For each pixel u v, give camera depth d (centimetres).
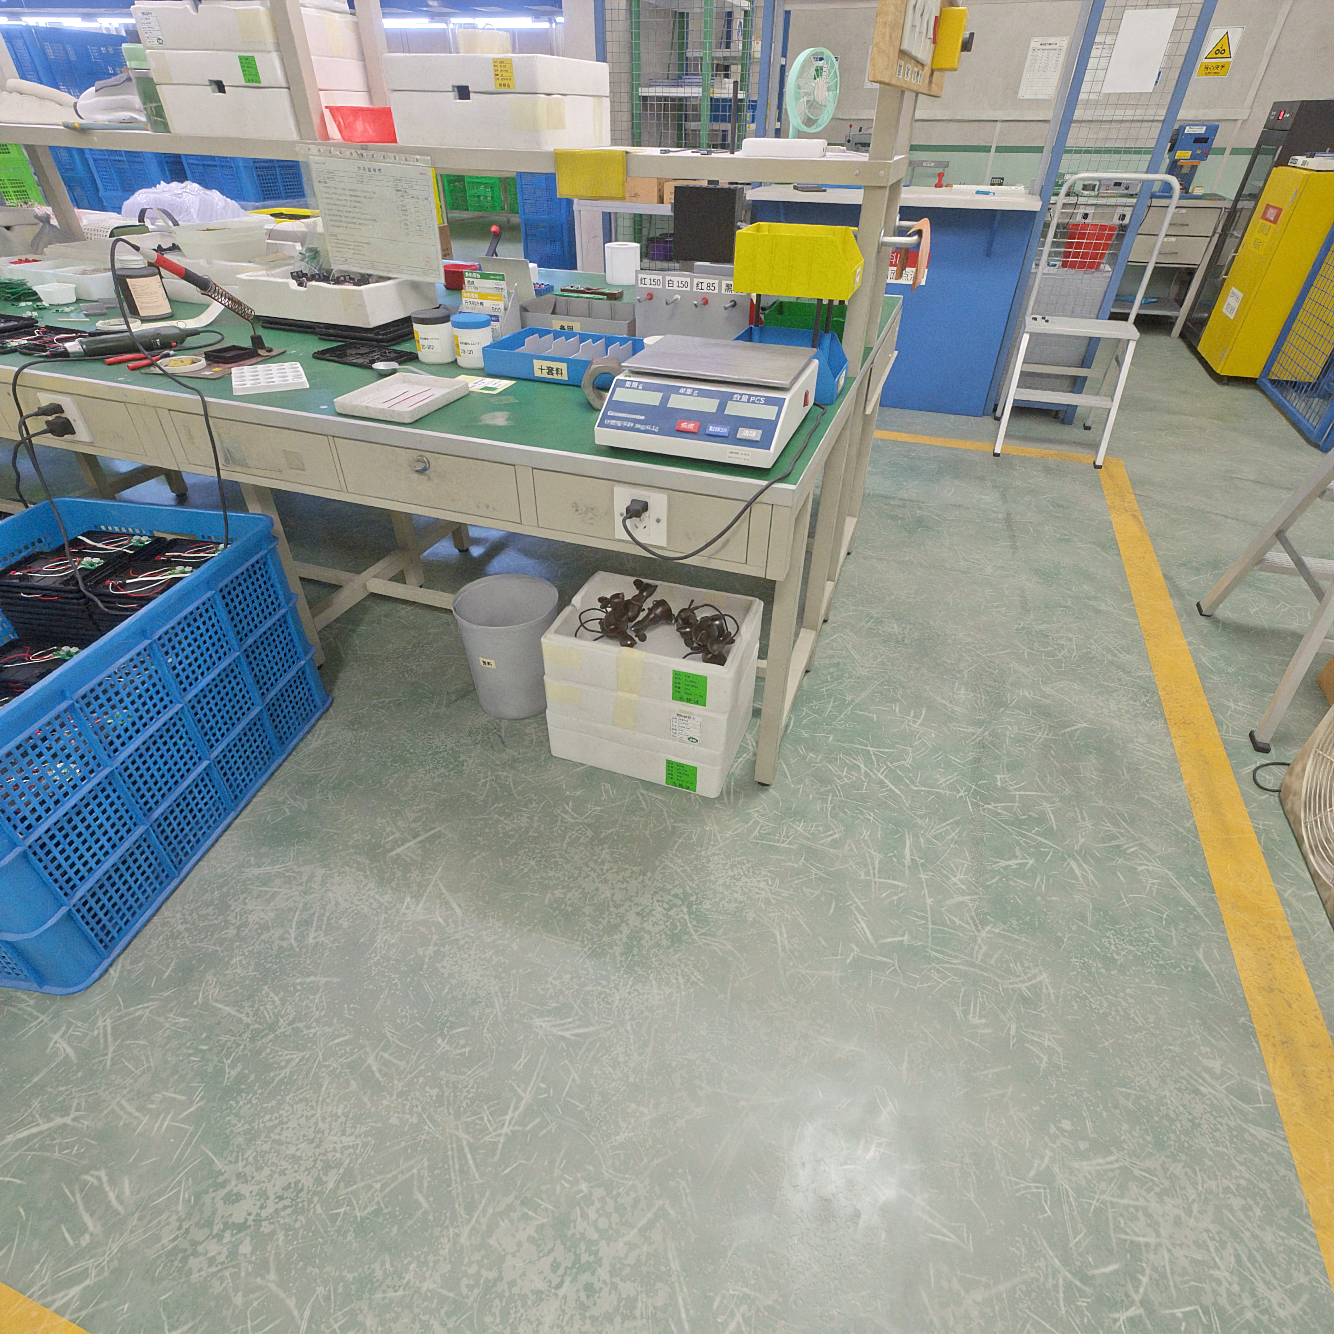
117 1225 98.1
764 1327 90.4
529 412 130.4
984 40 492.9
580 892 139.5
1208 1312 92.5
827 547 173.2
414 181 156.5
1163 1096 112.2
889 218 155.8
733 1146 105.7
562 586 230.0
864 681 193.0
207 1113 108.7
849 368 150.0
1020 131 511.3
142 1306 91.7
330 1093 110.9
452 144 151.7
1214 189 495.1
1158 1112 110.4
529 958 128.6
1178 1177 103.9
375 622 212.4
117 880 126.8
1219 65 464.8
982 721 180.8
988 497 288.2
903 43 99.2
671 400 113.2
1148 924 135.9
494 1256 95.5
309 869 143.1
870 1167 103.9
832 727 178.3
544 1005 121.9
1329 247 365.1
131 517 160.3
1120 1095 112.2
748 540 120.1
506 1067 114.0
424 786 161.0
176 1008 121.1
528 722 178.3
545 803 157.4
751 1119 108.6
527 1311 91.3
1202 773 167.4
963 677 195.0
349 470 130.8
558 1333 89.7
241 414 131.5
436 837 149.7
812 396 129.1
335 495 135.2
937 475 305.4
